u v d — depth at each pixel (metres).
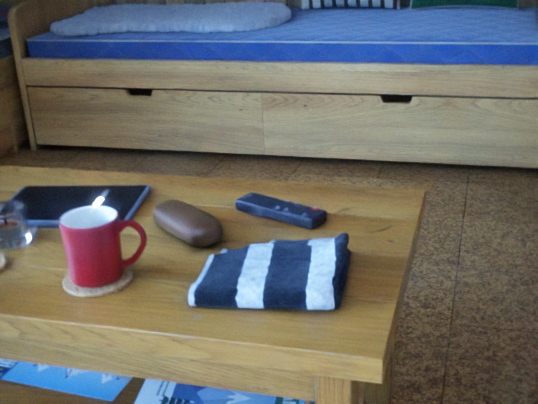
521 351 1.615
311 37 2.652
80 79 2.884
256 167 2.761
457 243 2.108
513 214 2.274
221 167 2.779
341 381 0.969
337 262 1.040
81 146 3.090
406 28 2.717
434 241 2.127
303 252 1.088
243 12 3.019
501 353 1.611
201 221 1.183
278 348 0.921
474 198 2.402
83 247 1.037
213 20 2.886
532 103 2.468
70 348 1.093
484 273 1.941
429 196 2.433
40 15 3.028
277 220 1.273
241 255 1.095
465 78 2.493
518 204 2.342
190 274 1.106
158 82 2.800
